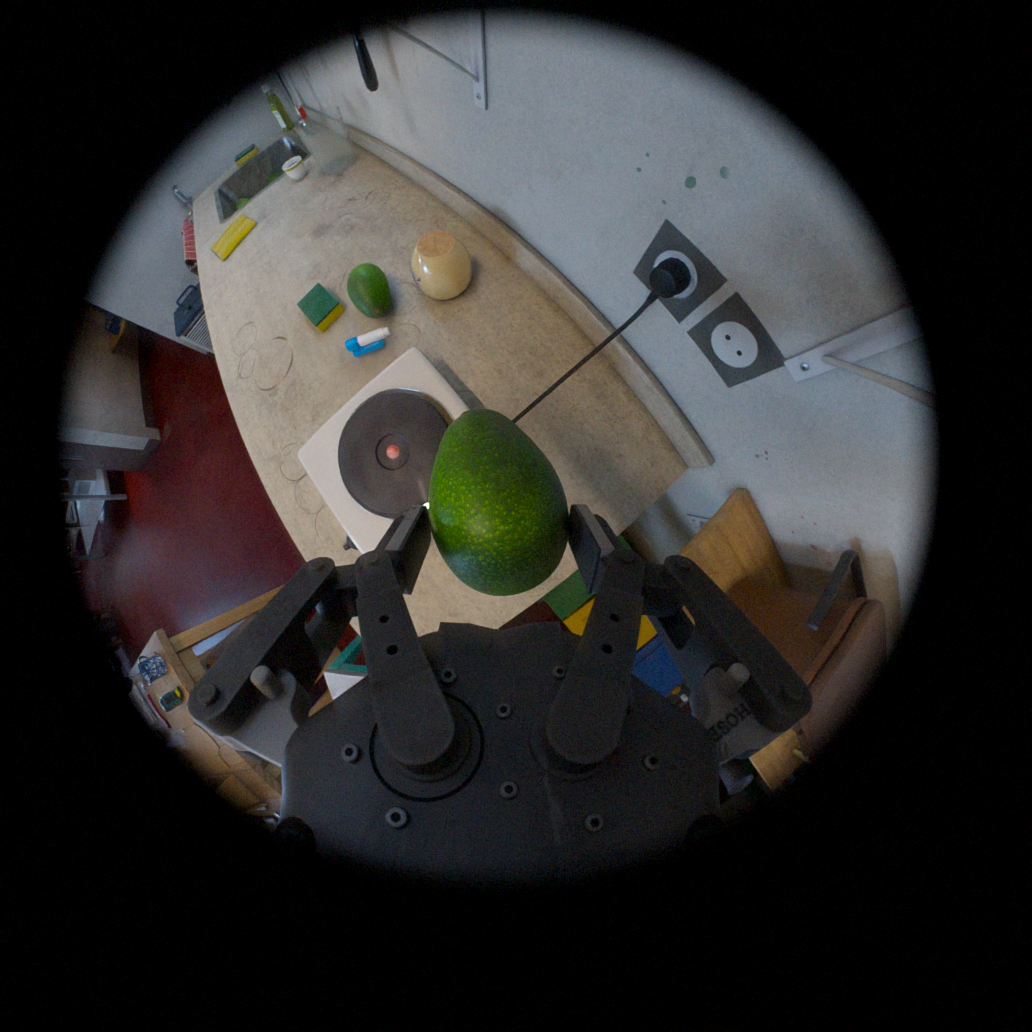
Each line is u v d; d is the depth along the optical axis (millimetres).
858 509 137
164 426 1326
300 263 411
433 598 354
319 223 421
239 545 1243
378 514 297
